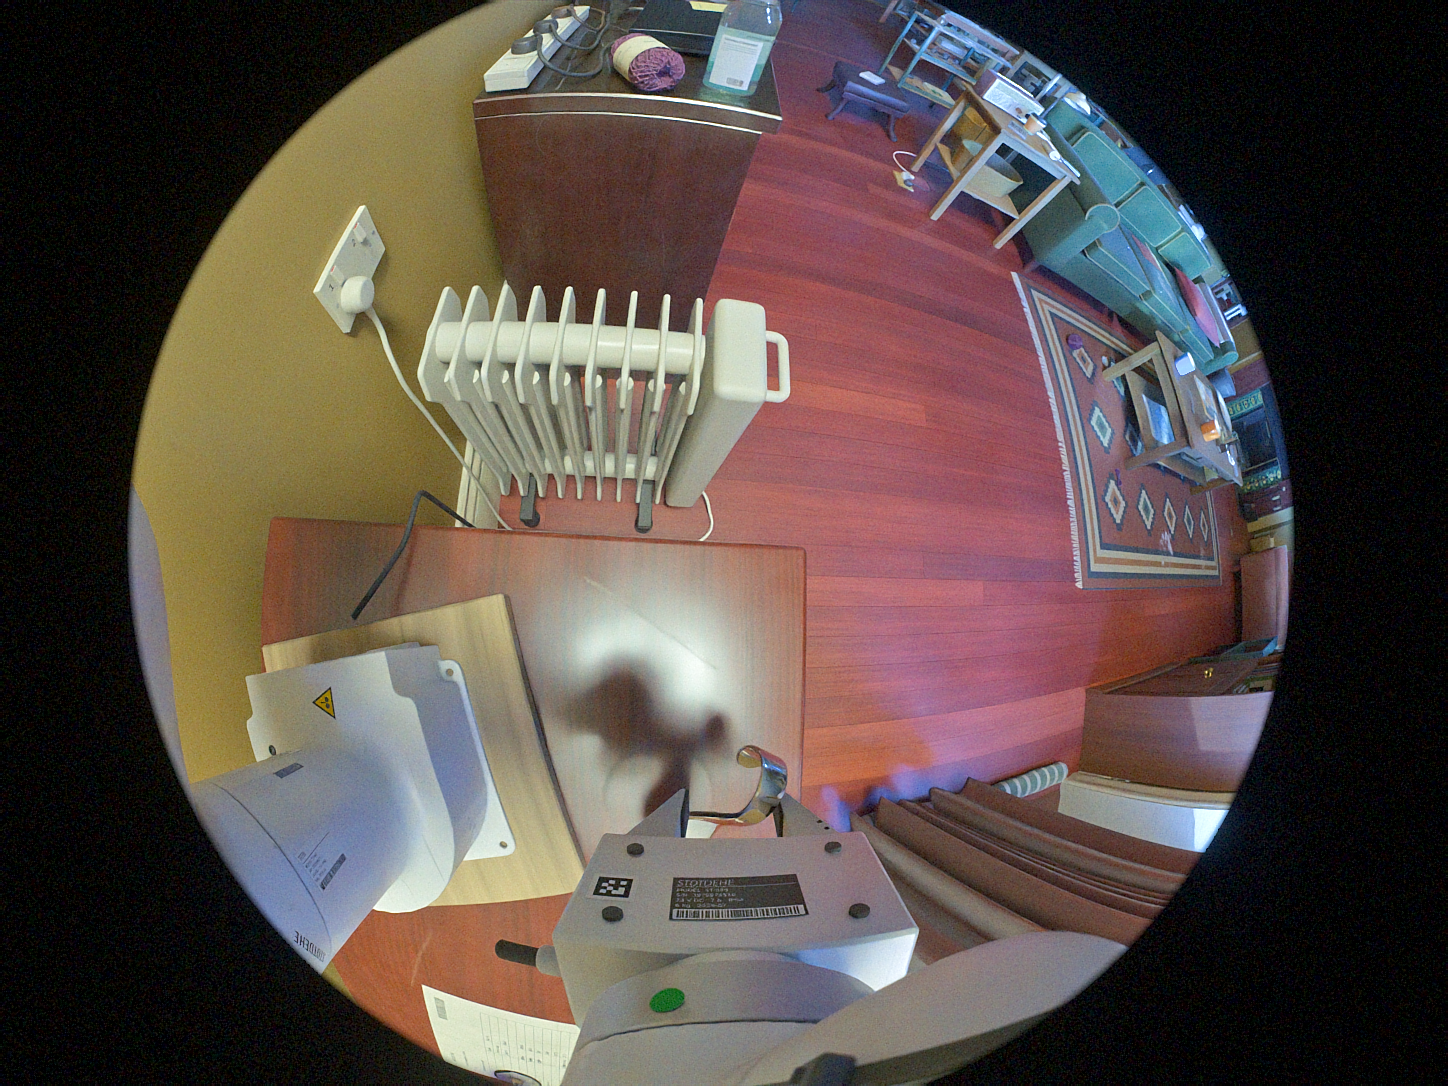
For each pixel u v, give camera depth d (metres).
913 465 1.285
